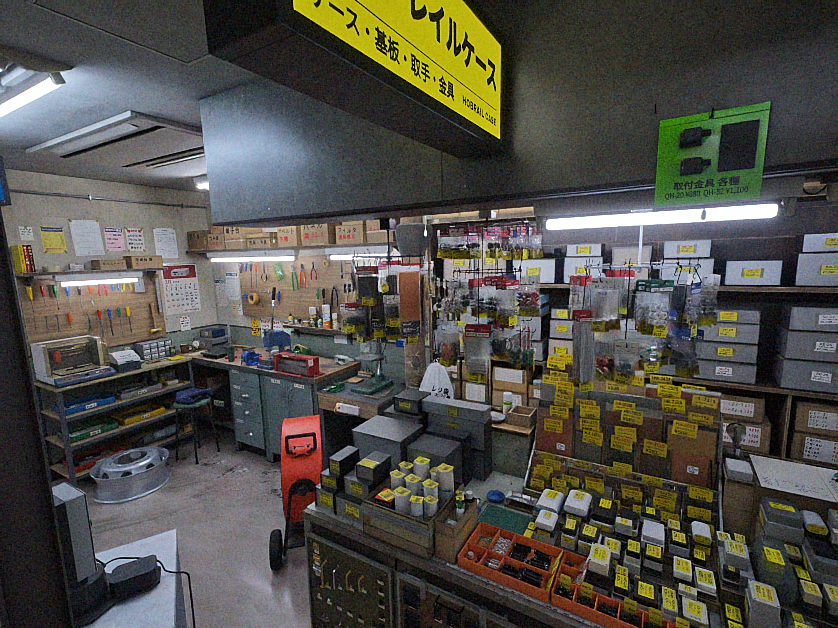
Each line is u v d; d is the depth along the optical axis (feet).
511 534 4.942
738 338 6.552
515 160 3.902
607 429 5.685
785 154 2.946
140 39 4.424
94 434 11.248
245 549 8.525
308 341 13.075
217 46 1.814
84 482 11.332
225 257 14.597
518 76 3.779
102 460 11.133
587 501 5.095
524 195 3.897
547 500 5.255
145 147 8.320
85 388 12.046
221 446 13.180
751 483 4.704
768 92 2.945
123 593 4.114
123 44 4.537
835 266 5.874
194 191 14.395
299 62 1.947
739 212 3.466
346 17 1.965
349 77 2.122
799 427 6.317
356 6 2.020
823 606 3.747
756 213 3.415
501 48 3.623
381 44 2.202
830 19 2.750
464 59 3.044
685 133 3.061
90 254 11.949
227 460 12.260
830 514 4.308
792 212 3.300
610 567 4.241
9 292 2.281
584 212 4.064
